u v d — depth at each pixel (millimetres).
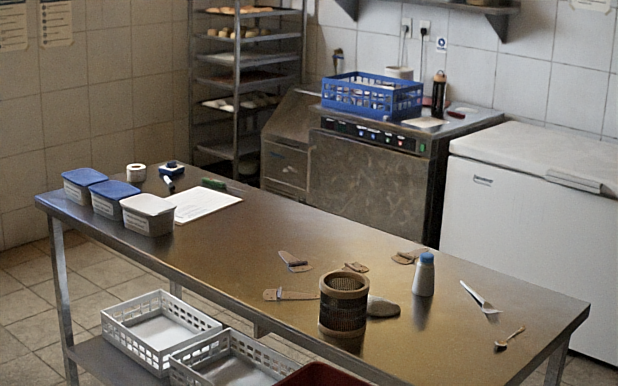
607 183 2918
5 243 4152
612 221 2942
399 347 1693
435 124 3583
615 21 3424
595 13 3485
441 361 1637
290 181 4400
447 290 1978
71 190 2516
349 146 3763
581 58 3599
